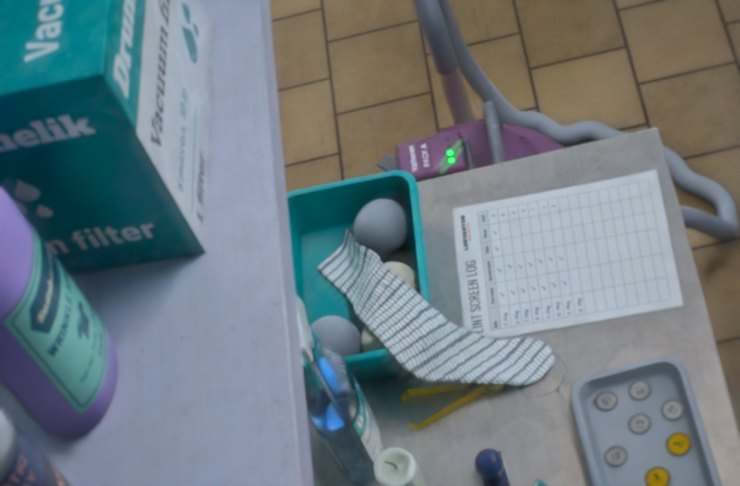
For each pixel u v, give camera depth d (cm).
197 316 90.4
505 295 180.8
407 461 159.7
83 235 90.7
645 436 166.4
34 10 83.0
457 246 186.2
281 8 341.8
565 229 183.9
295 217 189.3
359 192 187.0
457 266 184.7
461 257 185.2
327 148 316.7
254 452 84.5
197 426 86.2
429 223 189.1
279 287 90.1
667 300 175.3
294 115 323.7
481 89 294.7
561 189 187.2
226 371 87.8
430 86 319.4
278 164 97.1
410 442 173.3
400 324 173.2
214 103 99.3
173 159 89.1
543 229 184.6
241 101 98.8
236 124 97.8
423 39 326.9
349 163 313.2
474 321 179.9
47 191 87.1
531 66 316.1
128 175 86.2
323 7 338.9
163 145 87.6
